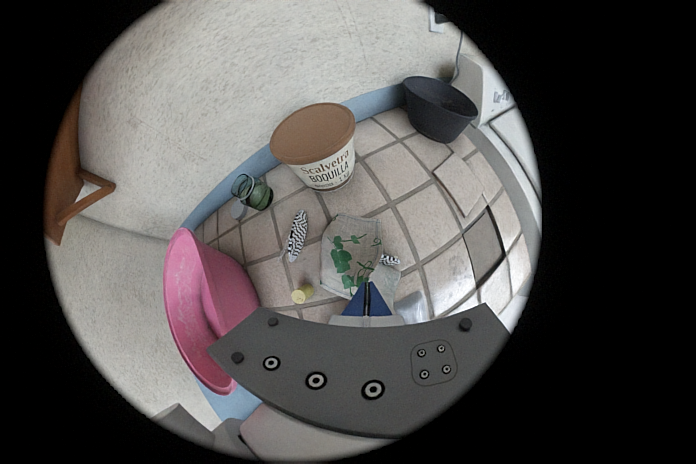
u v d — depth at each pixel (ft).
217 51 0.238
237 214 1.078
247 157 0.933
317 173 0.581
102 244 0.497
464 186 0.331
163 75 0.199
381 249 0.422
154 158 0.568
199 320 0.908
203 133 0.626
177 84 0.290
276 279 0.789
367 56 0.341
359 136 0.795
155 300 0.971
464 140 0.329
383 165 0.663
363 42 0.255
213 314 0.965
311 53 0.357
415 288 0.409
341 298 0.586
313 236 0.762
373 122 0.766
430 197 0.478
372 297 0.236
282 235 0.862
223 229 1.204
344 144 0.429
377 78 0.481
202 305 1.052
